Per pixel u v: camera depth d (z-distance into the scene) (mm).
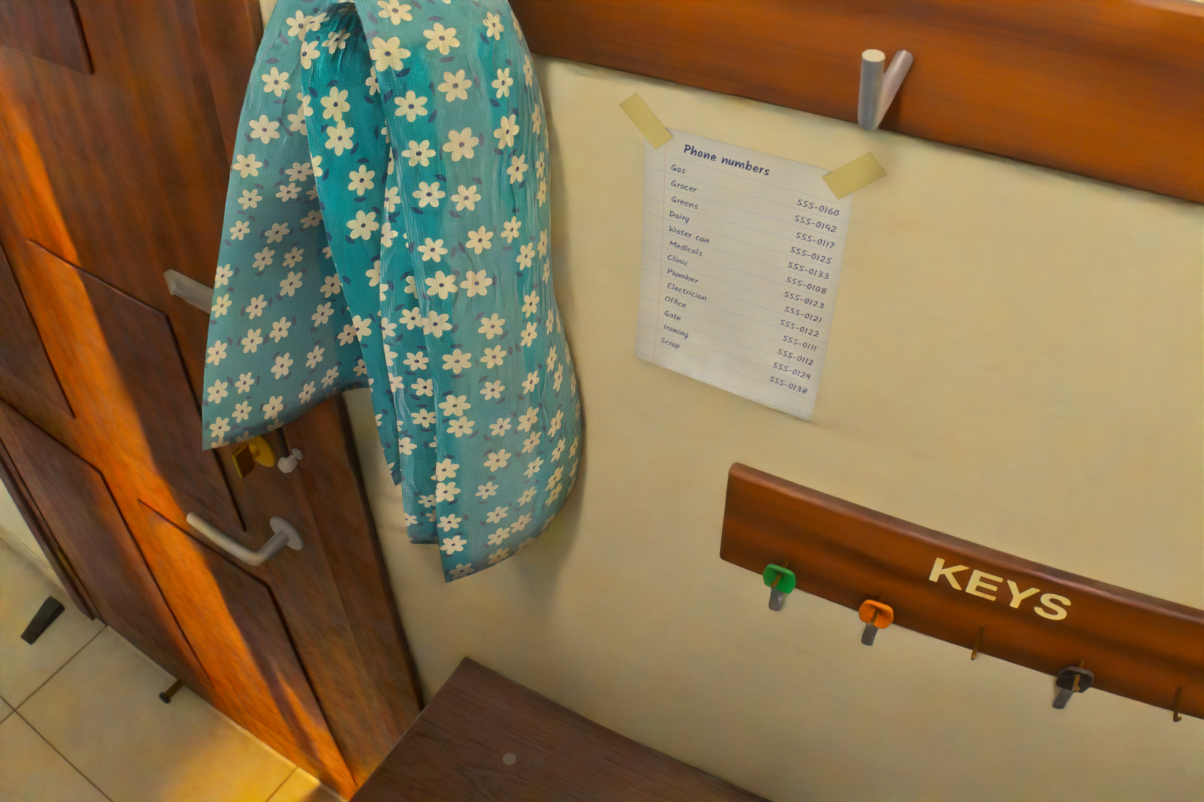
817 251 522
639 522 719
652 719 862
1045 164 417
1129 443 466
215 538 1077
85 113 894
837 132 484
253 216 571
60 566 1919
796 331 553
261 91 528
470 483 590
